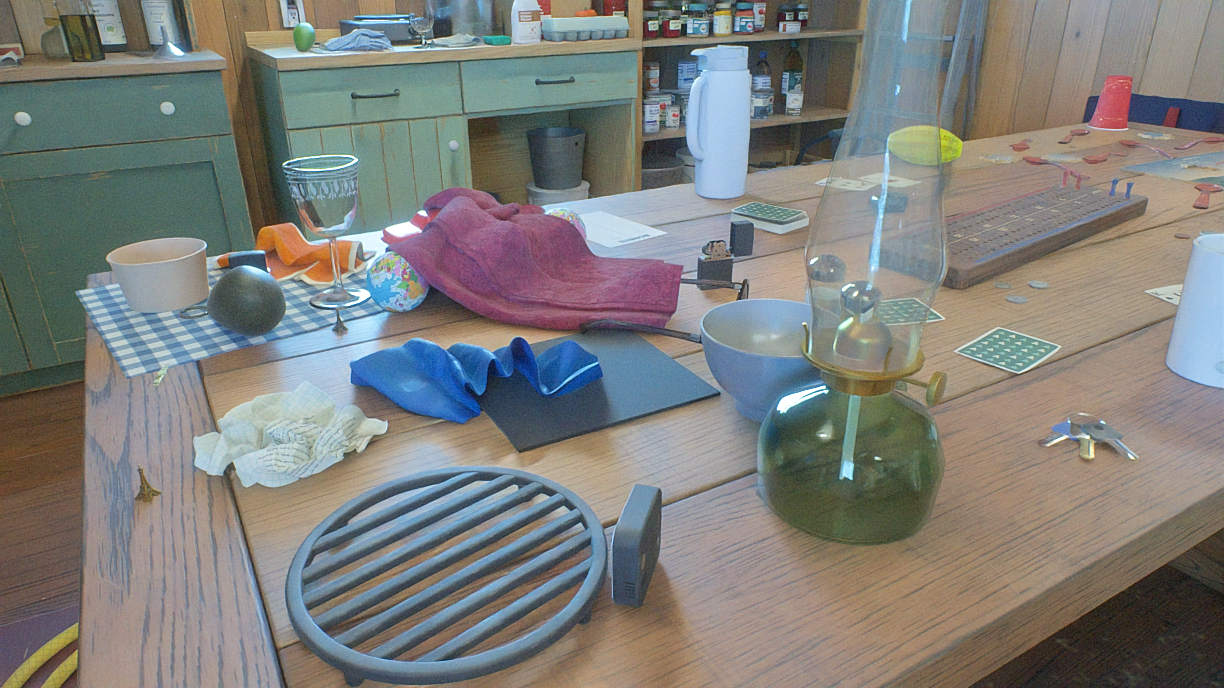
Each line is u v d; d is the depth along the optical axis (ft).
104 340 2.554
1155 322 2.648
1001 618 1.433
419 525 1.602
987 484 1.805
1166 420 2.057
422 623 1.350
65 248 7.193
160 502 1.765
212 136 7.458
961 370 2.327
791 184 4.400
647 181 10.758
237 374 2.334
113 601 1.485
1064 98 9.328
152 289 2.717
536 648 1.307
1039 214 3.531
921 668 1.336
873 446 1.954
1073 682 4.404
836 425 2.048
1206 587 5.075
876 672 1.321
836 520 1.690
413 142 8.279
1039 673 4.461
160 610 1.463
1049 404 2.137
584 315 2.574
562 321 2.579
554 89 8.860
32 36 7.741
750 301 2.207
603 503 1.752
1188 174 4.478
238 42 8.677
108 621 1.439
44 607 4.987
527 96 8.730
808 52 12.603
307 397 2.065
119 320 2.702
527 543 1.540
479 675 1.269
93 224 7.237
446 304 2.825
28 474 6.330
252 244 7.958
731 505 1.740
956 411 2.107
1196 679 4.416
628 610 1.455
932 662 1.348
